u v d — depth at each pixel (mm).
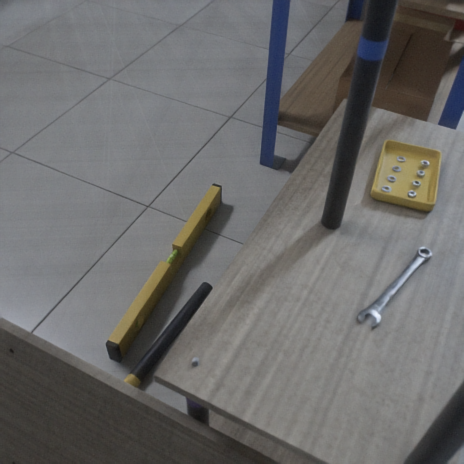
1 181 1243
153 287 973
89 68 1605
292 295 582
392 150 760
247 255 621
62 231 1137
